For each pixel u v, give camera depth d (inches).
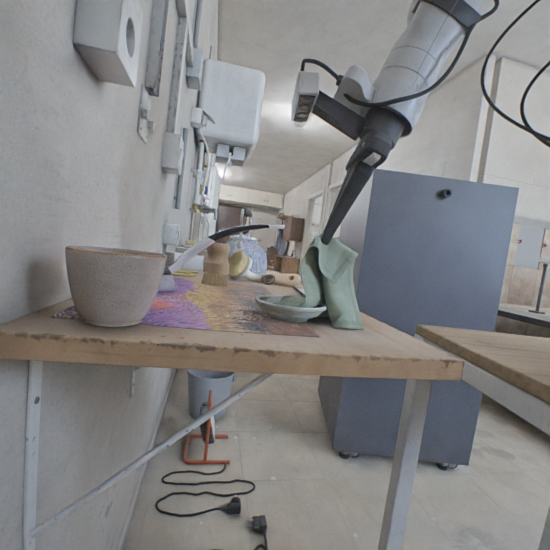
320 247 16.15
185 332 12.18
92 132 15.93
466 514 45.92
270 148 206.42
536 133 16.98
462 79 101.01
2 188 9.77
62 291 14.62
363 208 53.84
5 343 9.66
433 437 53.25
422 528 42.53
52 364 14.34
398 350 13.41
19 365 11.71
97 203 17.71
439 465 56.57
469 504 48.04
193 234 118.35
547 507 48.99
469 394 52.59
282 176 280.29
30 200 11.32
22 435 12.35
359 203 57.34
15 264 10.86
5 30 8.98
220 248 25.84
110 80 15.78
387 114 15.26
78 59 13.57
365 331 16.33
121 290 10.97
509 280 98.75
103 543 26.27
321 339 13.69
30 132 10.85
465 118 98.11
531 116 95.88
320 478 50.16
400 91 14.76
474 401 52.67
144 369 37.79
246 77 62.49
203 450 53.46
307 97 14.56
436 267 51.08
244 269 31.92
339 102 15.61
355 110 16.77
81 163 15.11
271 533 39.07
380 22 85.20
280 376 90.14
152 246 34.93
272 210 392.28
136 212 26.46
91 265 10.51
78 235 15.70
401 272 51.23
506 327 100.34
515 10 74.89
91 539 22.77
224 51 107.18
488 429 72.94
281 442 58.63
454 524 43.80
